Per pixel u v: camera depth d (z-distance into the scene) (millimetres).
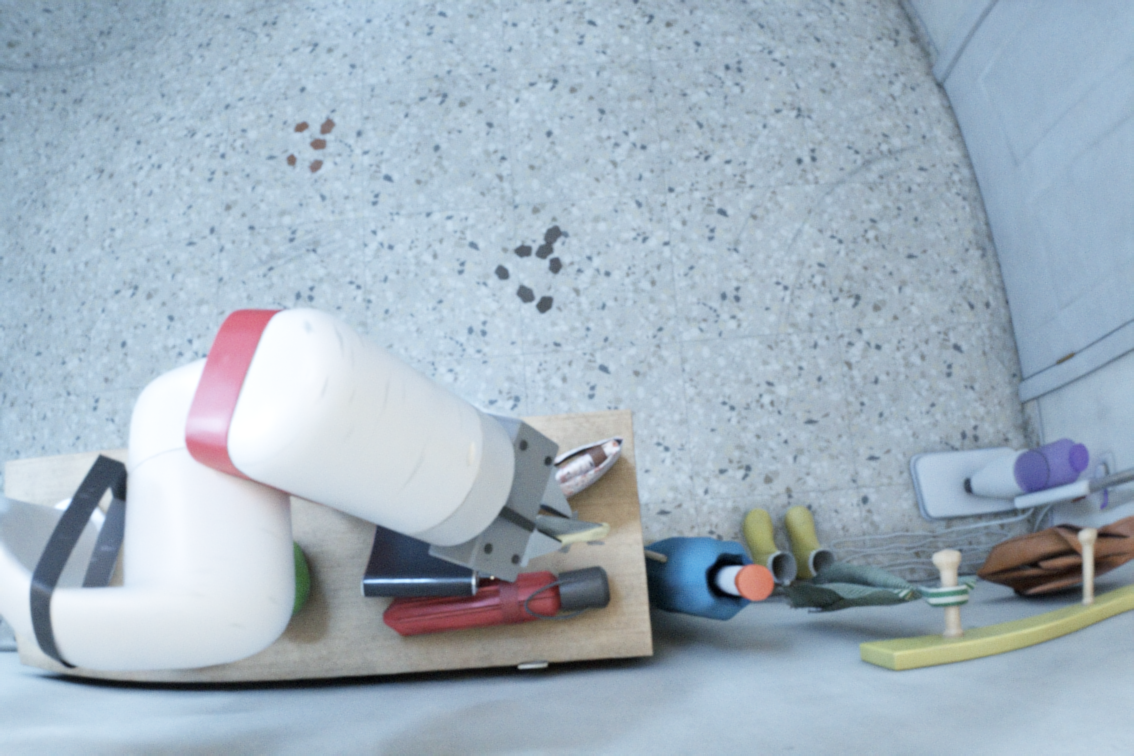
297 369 286
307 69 2034
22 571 265
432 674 896
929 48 1955
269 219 1968
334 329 296
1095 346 1432
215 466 310
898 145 1954
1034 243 1678
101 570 340
